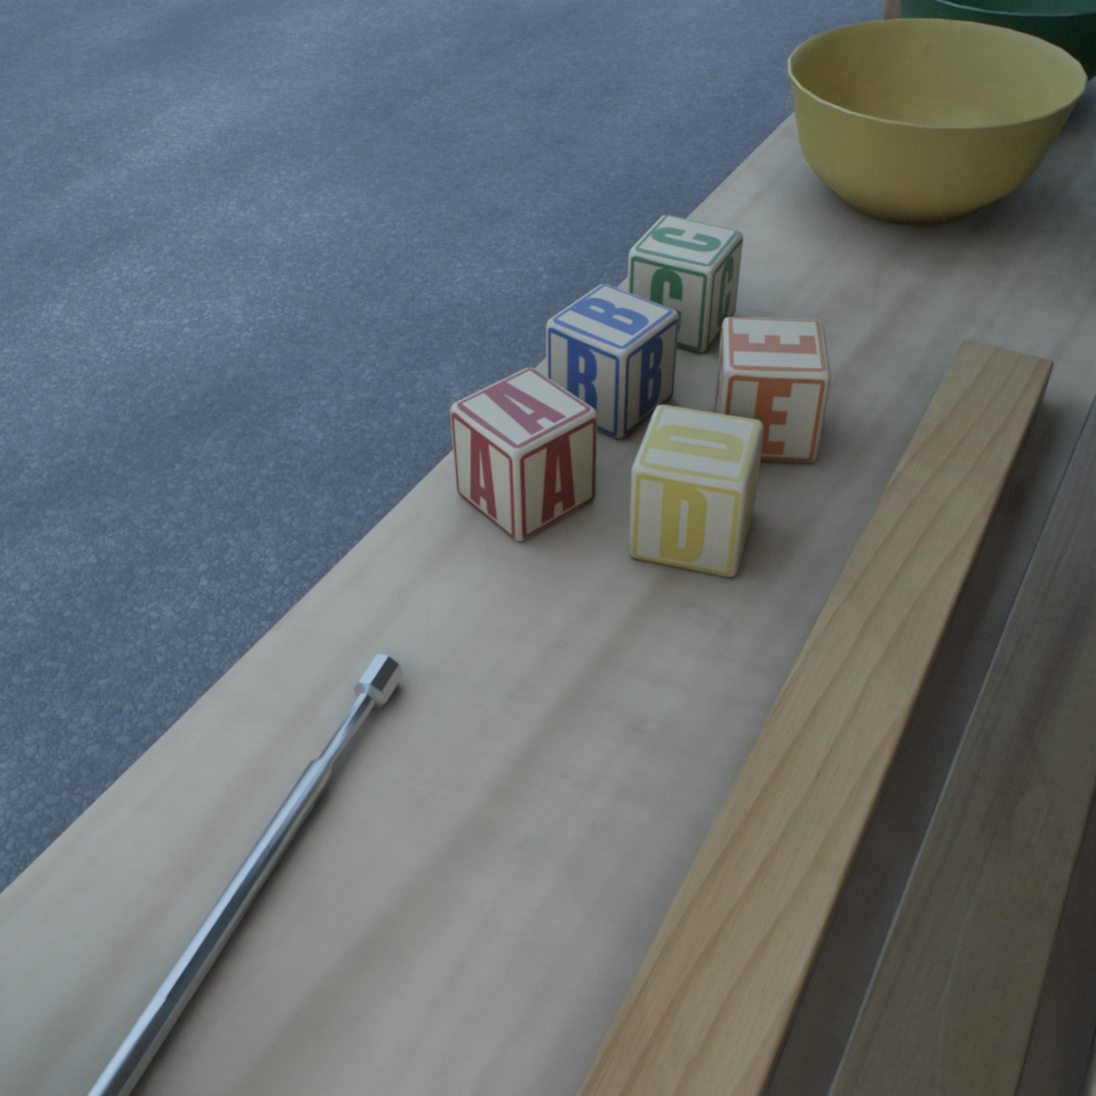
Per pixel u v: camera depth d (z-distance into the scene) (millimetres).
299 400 889
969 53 673
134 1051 298
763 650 408
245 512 791
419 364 923
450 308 985
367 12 1543
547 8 1542
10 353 944
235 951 327
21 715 663
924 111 691
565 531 456
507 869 345
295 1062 304
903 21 677
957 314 569
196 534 776
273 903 338
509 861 347
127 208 1133
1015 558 440
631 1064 282
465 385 900
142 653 696
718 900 314
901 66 685
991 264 604
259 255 1060
